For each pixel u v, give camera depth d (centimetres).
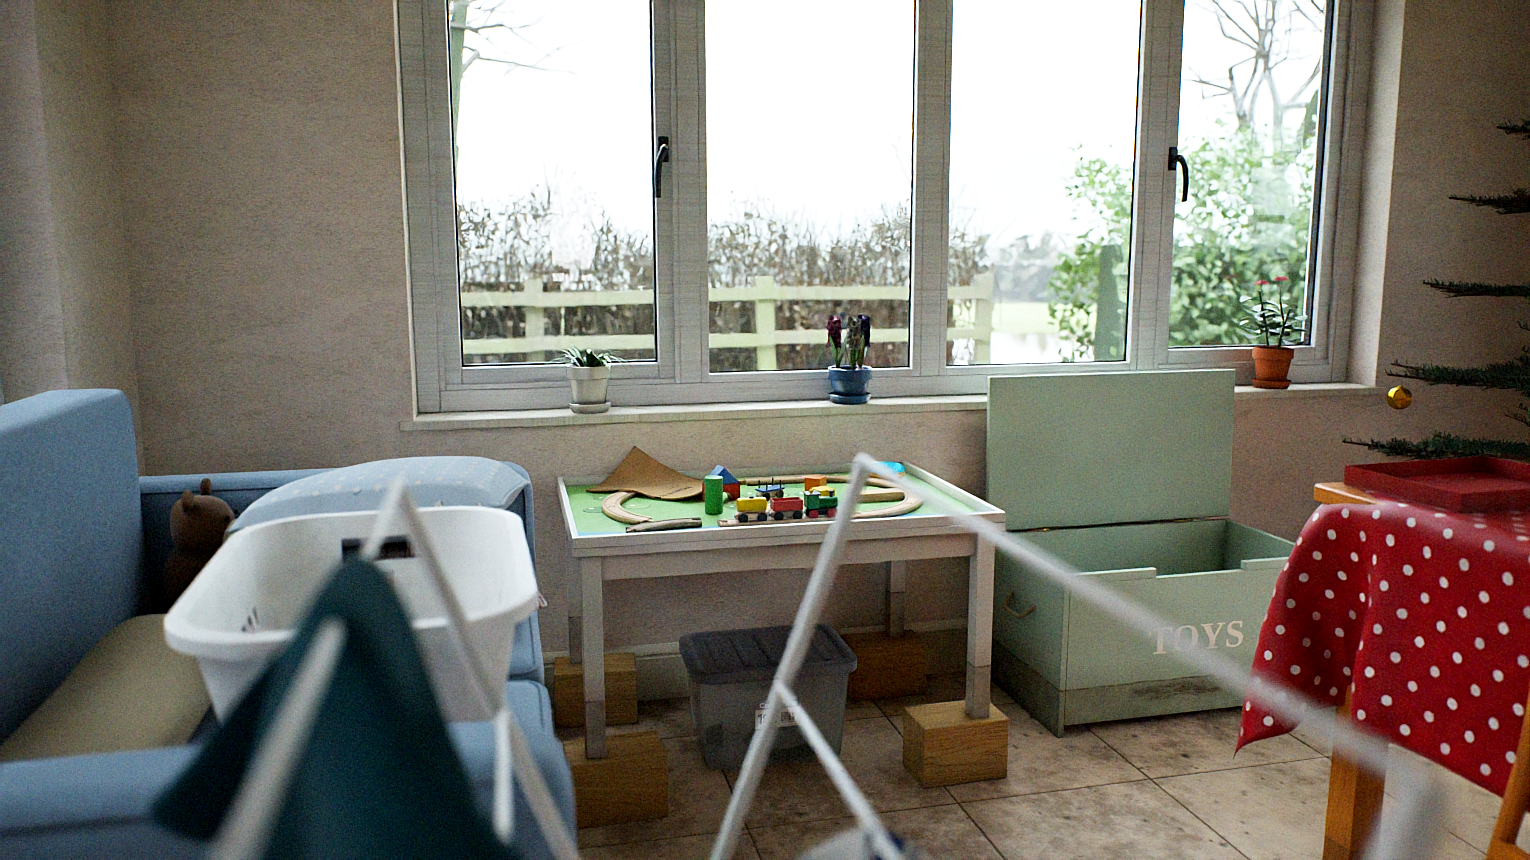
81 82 220.7
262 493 199.6
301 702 37.8
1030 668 274.0
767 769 246.8
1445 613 160.6
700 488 264.2
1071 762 249.3
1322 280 327.6
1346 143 320.9
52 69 206.2
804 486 268.0
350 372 258.4
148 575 196.1
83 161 220.4
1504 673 151.2
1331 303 328.6
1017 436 292.5
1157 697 266.0
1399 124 310.6
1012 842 215.6
